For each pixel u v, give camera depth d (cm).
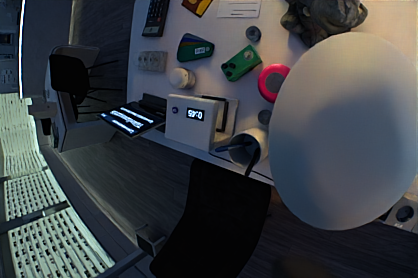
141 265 215.9
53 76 135.7
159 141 67.3
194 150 58.2
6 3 344.6
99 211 308.7
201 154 56.8
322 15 12.8
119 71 203.1
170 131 45.1
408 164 6.3
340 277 98.3
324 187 9.0
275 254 128.7
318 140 8.8
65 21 264.6
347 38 8.5
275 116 12.7
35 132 539.0
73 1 263.5
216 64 47.6
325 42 9.7
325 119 8.4
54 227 250.1
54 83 137.0
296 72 11.0
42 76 266.1
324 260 105.1
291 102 10.8
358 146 7.6
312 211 10.5
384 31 23.3
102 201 323.5
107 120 55.0
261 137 37.9
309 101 9.2
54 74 136.5
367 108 7.0
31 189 326.2
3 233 196.8
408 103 5.9
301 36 33.7
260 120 42.1
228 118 47.4
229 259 82.5
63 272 193.1
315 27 27.5
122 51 193.3
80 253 233.5
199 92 52.7
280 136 11.8
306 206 10.7
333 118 8.1
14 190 314.3
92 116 273.8
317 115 8.7
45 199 330.0
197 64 51.1
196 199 102.4
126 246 246.2
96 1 218.6
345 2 10.4
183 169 168.8
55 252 207.9
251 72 42.5
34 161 478.5
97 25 223.6
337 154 8.3
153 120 55.1
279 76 34.1
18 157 479.6
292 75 11.4
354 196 8.0
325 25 13.6
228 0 40.9
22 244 208.1
